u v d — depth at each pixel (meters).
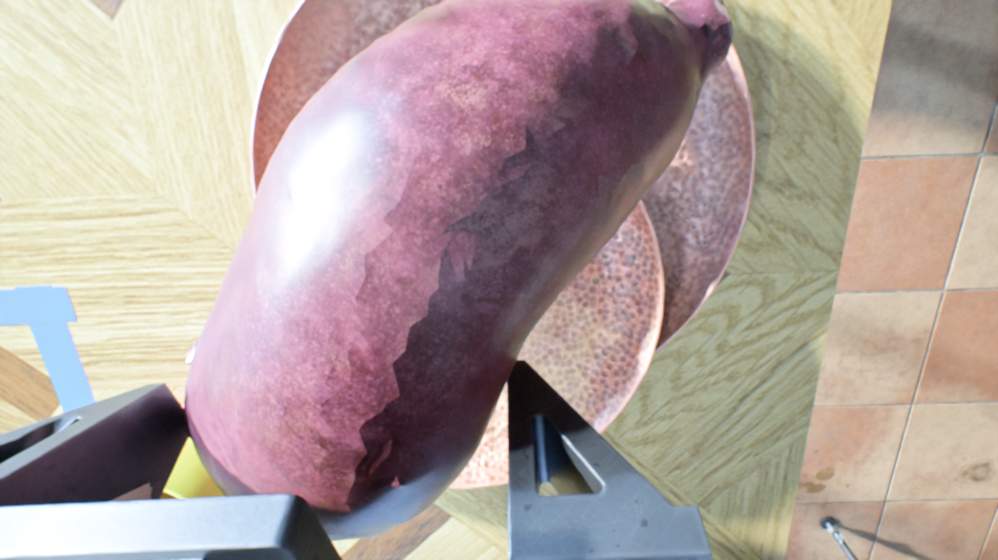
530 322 0.105
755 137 0.344
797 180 0.354
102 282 0.380
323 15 0.308
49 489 0.098
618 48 0.099
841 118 0.340
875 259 1.315
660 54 0.106
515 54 0.091
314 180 0.090
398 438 0.097
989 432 1.489
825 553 1.642
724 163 0.340
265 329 0.094
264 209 0.098
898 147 1.222
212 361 0.107
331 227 0.088
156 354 0.400
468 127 0.087
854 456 1.518
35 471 0.096
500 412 0.381
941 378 1.430
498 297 0.094
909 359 1.410
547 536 0.091
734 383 0.407
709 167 0.345
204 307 0.386
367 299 0.088
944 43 1.146
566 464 0.111
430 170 0.086
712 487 0.441
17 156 0.350
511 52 0.091
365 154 0.088
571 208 0.096
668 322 0.370
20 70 0.331
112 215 0.363
